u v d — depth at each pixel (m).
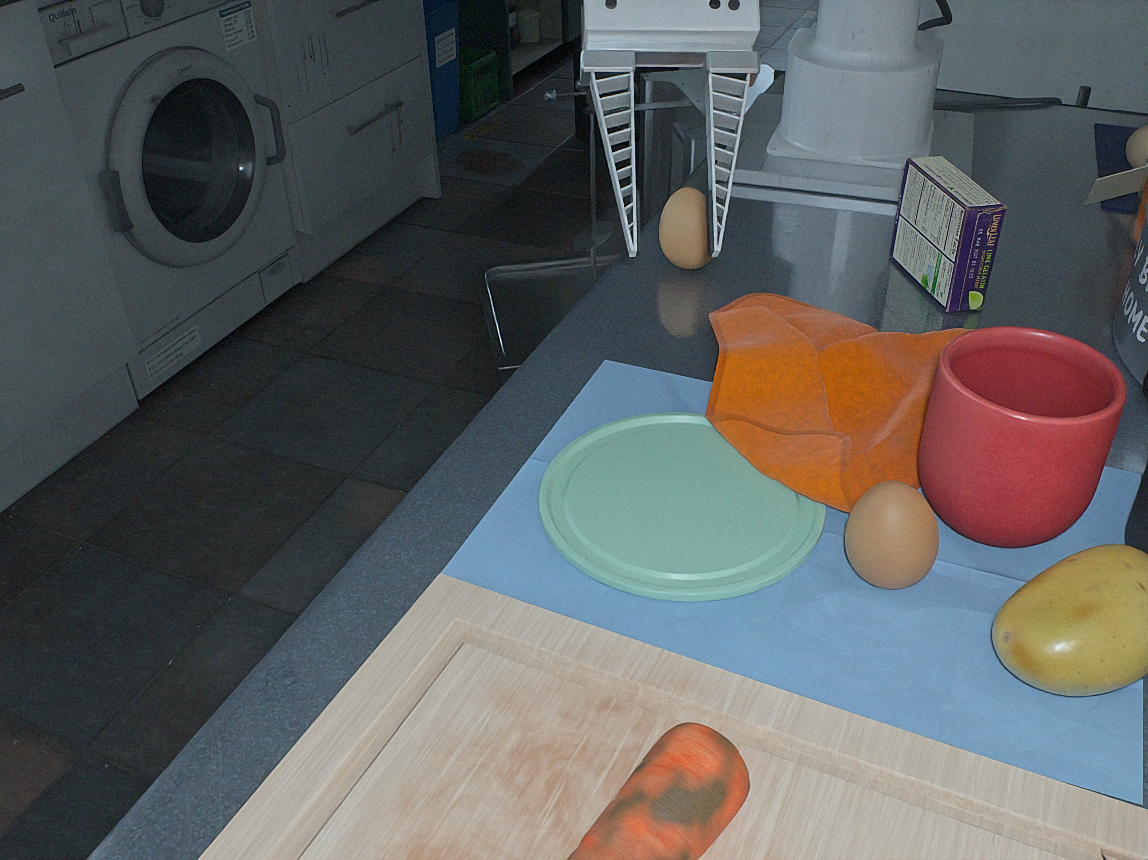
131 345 2.096
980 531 0.462
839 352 0.576
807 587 0.463
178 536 1.878
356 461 2.054
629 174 0.537
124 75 1.980
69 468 2.051
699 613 0.452
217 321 2.392
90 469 2.047
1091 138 0.918
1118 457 0.537
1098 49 1.392
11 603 1.742
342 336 2.452
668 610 0.454
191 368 2.350
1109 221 0.774
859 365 0.576
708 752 0.314
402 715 0.374
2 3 1.690
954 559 0.476
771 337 0.581
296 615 1.715
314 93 2.459
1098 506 0.504
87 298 1.963
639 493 0.512
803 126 0.846
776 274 0.710
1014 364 0.489
